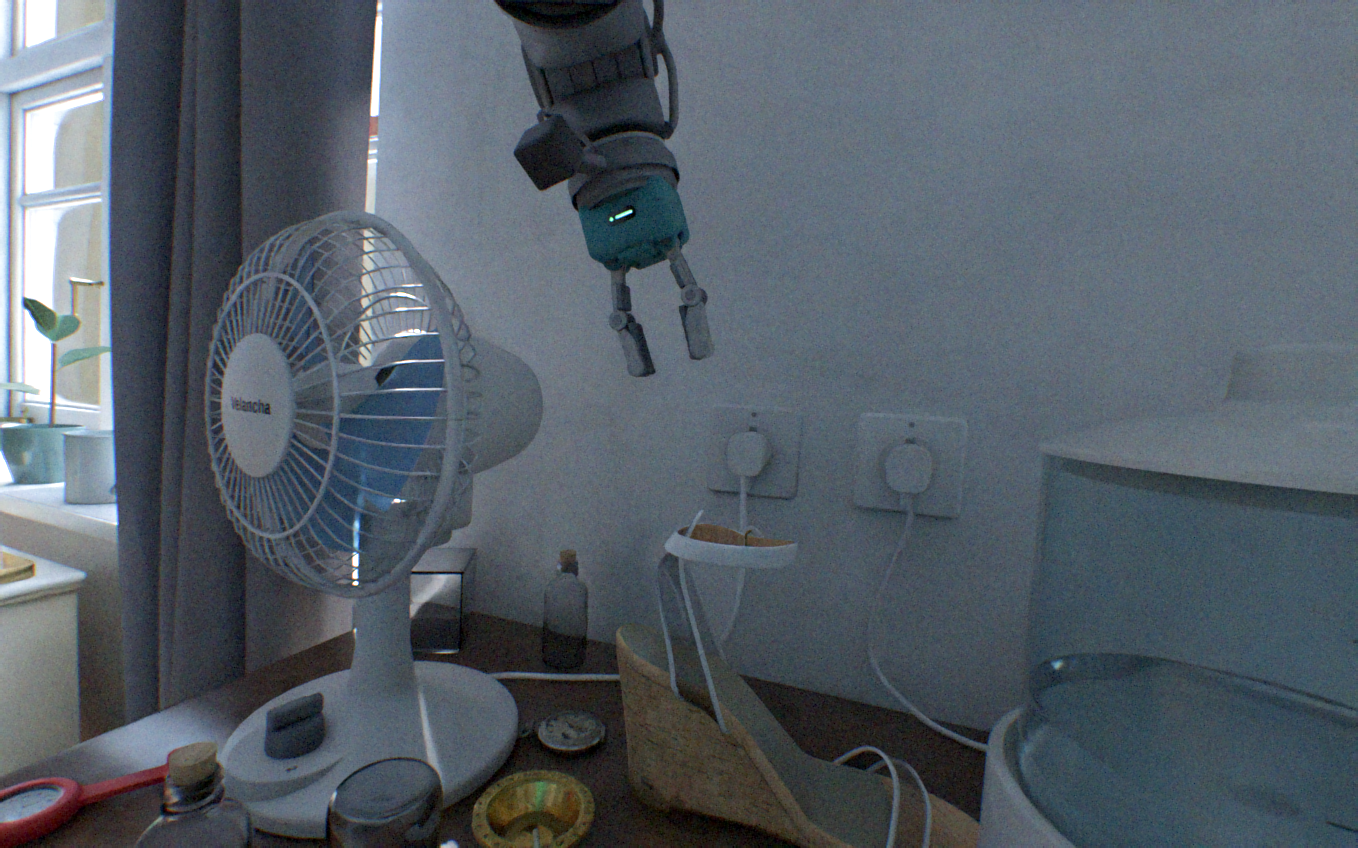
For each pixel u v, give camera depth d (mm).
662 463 579
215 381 561
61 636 898
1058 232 449
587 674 504
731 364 550
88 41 1471
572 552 531
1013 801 234
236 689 458
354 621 830
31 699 868
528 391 436
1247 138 405
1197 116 415
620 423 595
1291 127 395
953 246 477
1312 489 161
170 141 596
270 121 526
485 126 647
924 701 495
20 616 852
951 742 437
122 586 610
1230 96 407
